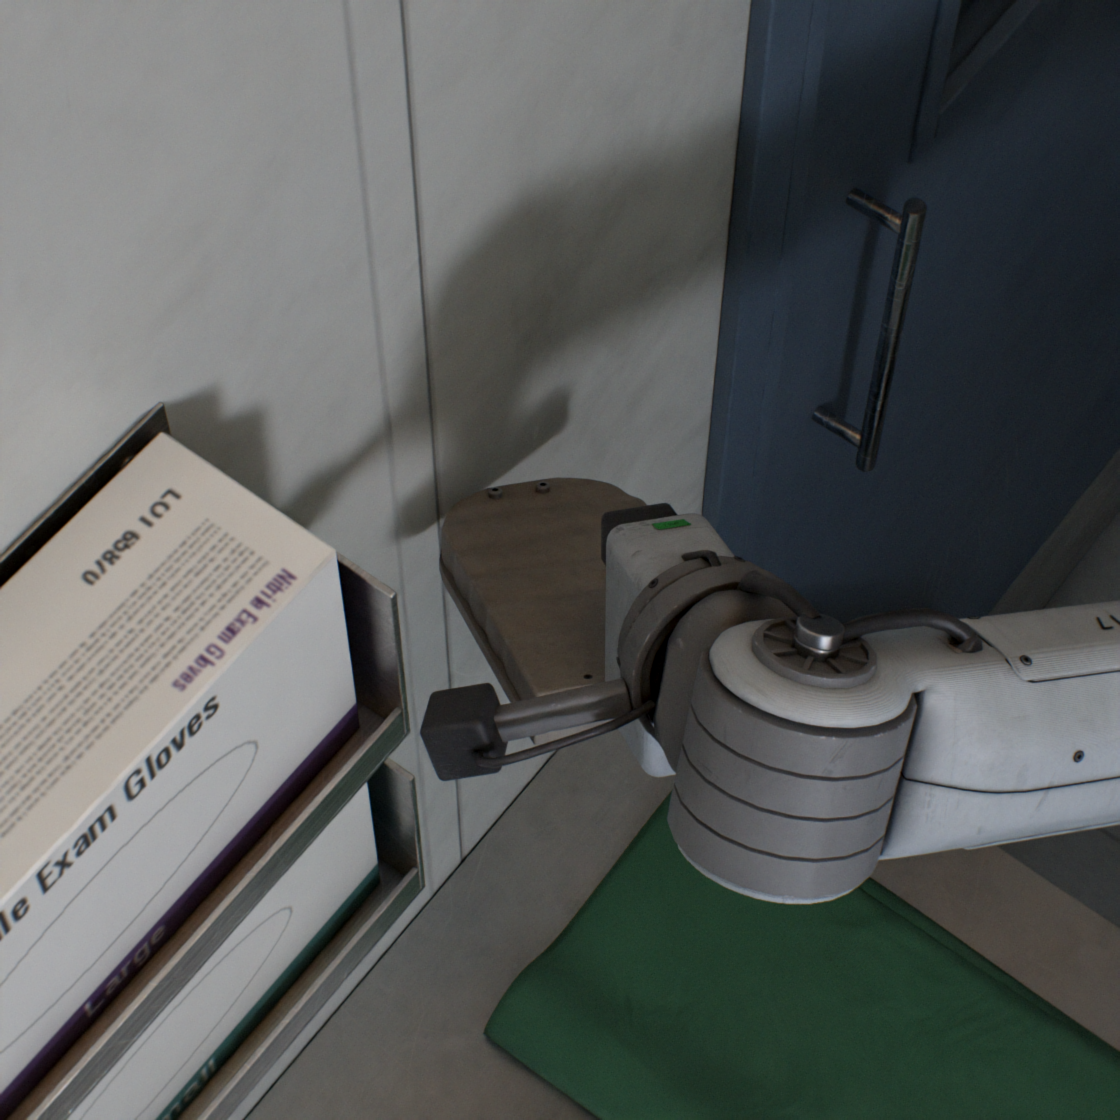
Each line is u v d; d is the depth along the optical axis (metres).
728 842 0.821
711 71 1.102
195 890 0.879
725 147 1.165
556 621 1.012
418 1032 1.370
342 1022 1.372
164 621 0.807
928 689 0.833
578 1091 1.341
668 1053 1.350
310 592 0.822
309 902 0.982
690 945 1.390
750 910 1.399
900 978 1.380
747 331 1.295
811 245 1.347
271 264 0.869
